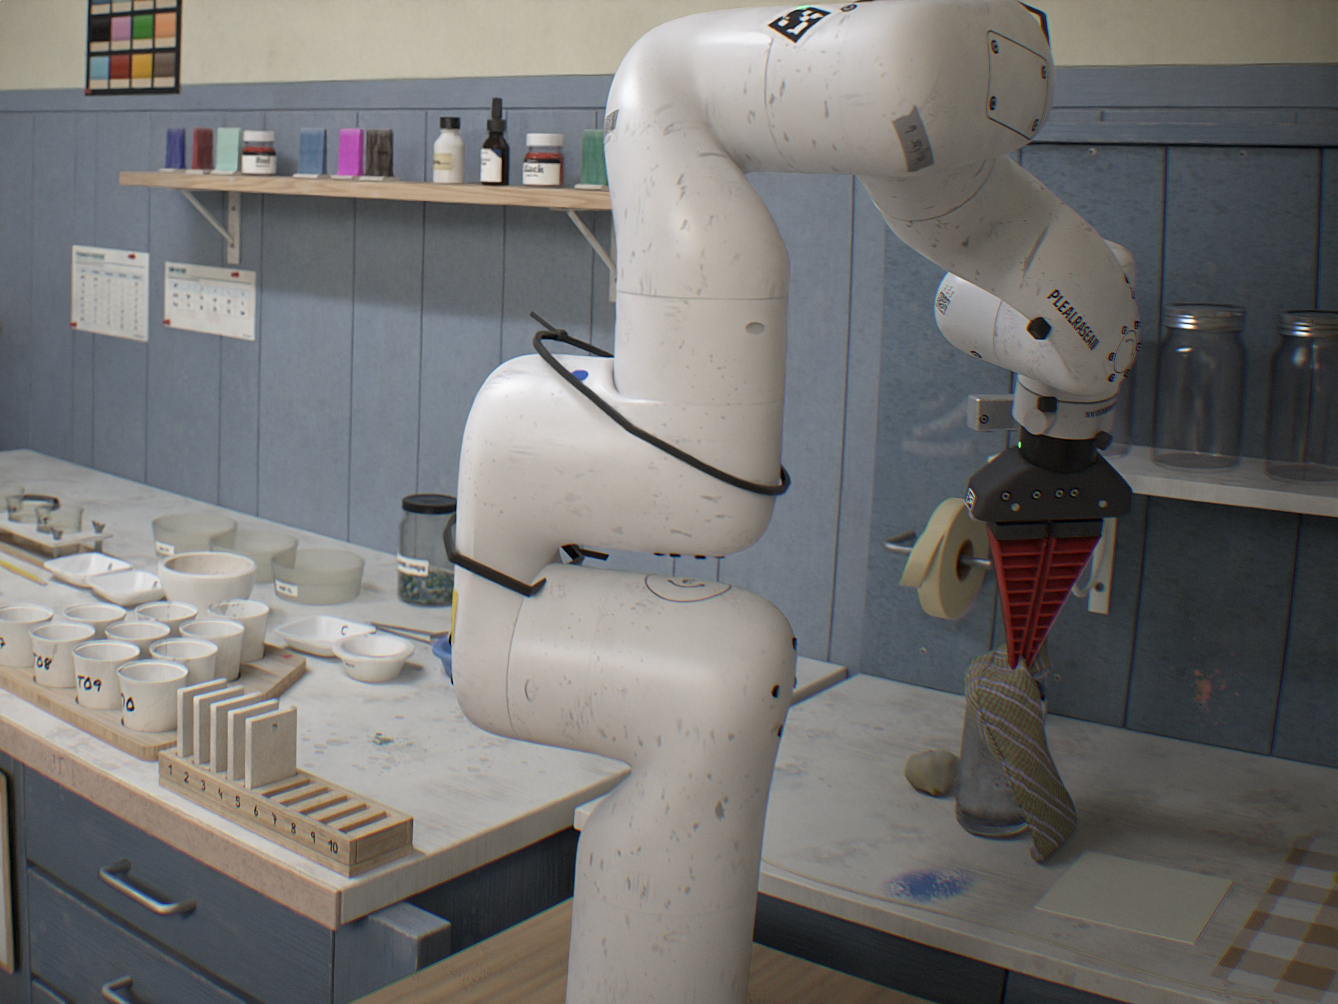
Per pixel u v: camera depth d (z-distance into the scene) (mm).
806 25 746
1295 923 927
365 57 2153
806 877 1088
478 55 2004
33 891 1449
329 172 2202
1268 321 1274
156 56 2494
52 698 1438
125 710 1375
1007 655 1151
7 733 1410
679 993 712
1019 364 981
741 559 1703
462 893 1208
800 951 1112
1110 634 1369
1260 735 1251
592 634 742
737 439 720
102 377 2594
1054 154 1434
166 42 2476
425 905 1178
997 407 1142
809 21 747
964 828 1159
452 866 1169
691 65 780
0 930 1467
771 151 763
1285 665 1240
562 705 741
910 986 1041
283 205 2270
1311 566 1230
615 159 764
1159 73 1373
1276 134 1262
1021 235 899
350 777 1306
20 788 1462
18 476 2520
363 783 1293
